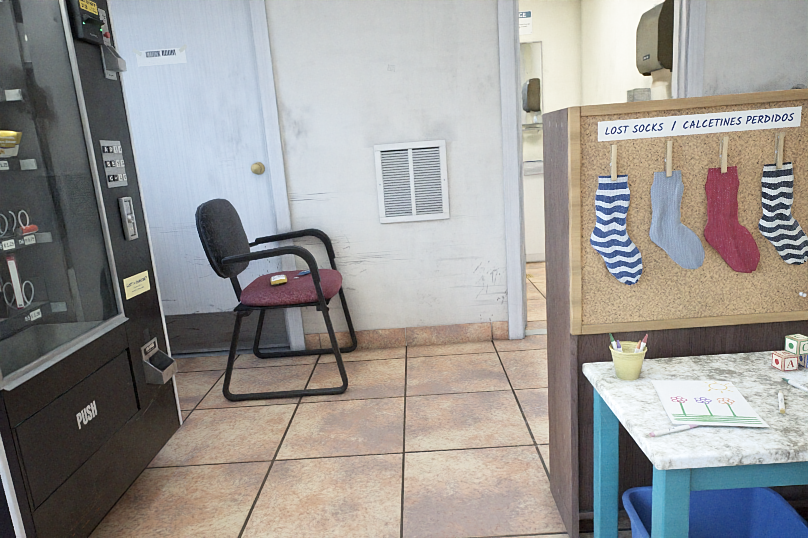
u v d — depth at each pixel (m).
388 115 2.708
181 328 3.037
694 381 1.151
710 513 1.295
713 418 0.996
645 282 1.263
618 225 1.221
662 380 1.169
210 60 2.740
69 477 1.335
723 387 1.115
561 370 1.410
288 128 2.727
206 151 2.834
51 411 1.288
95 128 1.546
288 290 2.382
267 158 2.758
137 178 1.762
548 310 1.509
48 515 1.253
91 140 1.518
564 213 1.278
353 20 2.618
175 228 2.921
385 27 2.623
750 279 1.258
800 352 1.154
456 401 2.271
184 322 3.029
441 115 2.705
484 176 2.764
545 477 1.716
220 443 2.075
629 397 1.106
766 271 1.254
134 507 1.722
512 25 2.598
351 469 1.839
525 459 1.821
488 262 2.857
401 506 1.633
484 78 2.666
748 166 1.205
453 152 2.741
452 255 2.851
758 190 1.216
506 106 2.675
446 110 2.699
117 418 1.558
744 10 2.587
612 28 3.922
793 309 1.272
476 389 2.367
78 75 1.478
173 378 1.908
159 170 2.858
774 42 2.615
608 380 1.189
